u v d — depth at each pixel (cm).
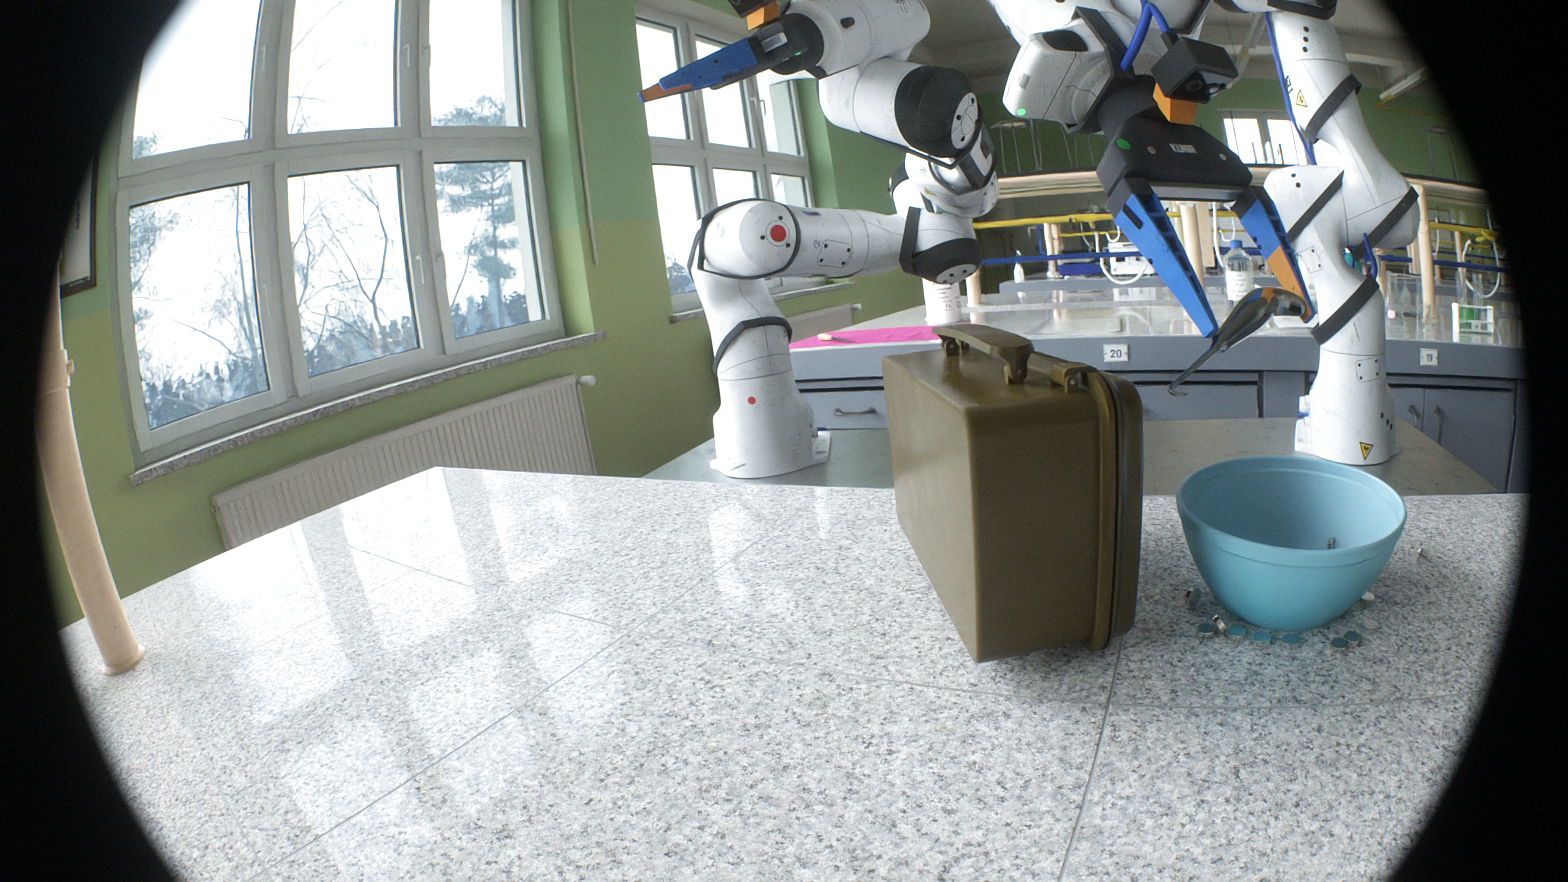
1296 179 62.2
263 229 194.8
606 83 329.5
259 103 180.1
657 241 373.6
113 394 131.1
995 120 909.6
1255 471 38.9
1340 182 57.0
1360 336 60.6
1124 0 37.8
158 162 144.4
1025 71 36.4
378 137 236.0
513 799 27.6
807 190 564.5
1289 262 33.1
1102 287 413.0
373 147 236.7
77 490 34.2
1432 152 534.0
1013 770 26.0
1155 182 34.3
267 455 189.6
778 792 27.4
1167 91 31.9
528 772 29.7
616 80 335.8
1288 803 18.3
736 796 27.4
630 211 353.5
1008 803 24.1
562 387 302.2
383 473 223.1
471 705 36.0
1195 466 75.6
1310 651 26.9
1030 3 39.2
